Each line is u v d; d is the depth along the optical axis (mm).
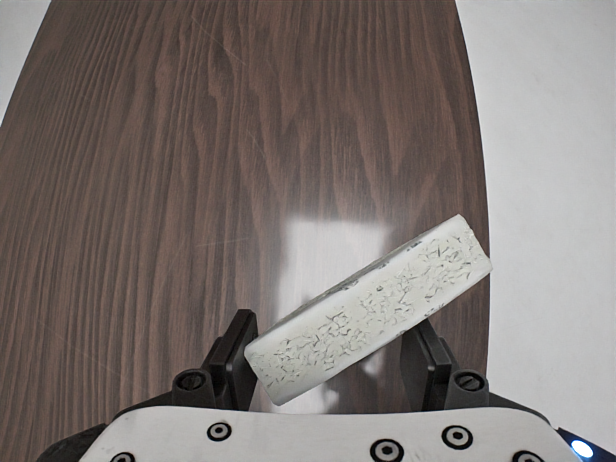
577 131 271
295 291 265
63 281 285
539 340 239
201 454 50
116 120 316
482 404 75
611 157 263
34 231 300
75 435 72
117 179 301
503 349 241
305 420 59
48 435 255
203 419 59
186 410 61
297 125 294
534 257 253
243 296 268
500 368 239
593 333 234
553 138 272
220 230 281
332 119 292
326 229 273
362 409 242
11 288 290
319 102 297
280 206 280
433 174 274
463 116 283
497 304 249
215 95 309
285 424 58
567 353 234
